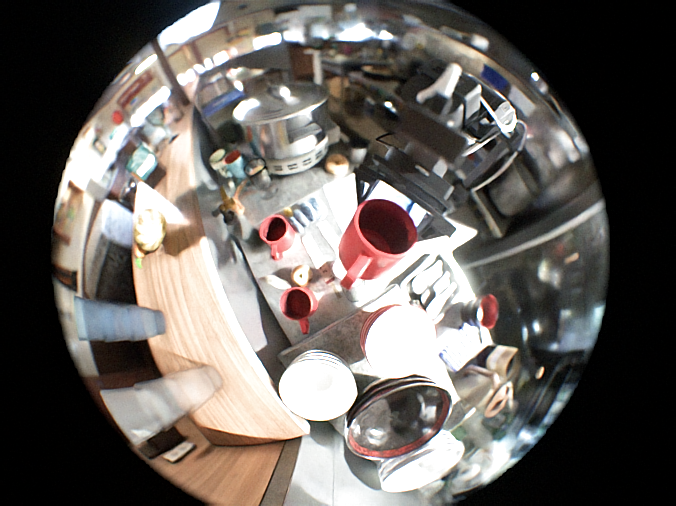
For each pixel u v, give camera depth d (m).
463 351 0.429
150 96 1.086
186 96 0.444
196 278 0.263
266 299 0.497
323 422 0.290
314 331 0.473
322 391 0.261
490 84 0.464
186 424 0.268
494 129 0.087
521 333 0.755
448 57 0.558
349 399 0.223
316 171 0.605
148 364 0.977
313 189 0.584
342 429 0.283
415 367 0.229
